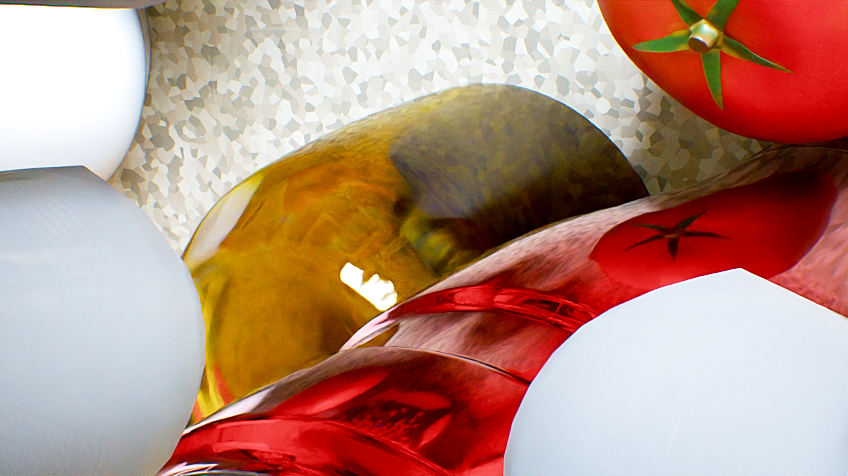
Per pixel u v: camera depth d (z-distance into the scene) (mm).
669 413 107
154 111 485
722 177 355
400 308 295
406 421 245
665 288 117
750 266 301
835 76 338
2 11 433
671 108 412
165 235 495
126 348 108
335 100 456
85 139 452
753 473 102
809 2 329
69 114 446
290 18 455
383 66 446
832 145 375
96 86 448
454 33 434
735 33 341
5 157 439
